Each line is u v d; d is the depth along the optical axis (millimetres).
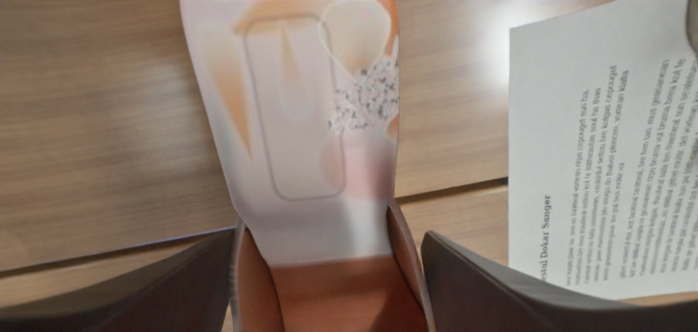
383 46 103
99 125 195
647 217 227
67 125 195
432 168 210
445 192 223
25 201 214
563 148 206
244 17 99
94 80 186
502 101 194
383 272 159
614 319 55
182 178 210
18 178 208
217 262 121
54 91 188
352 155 116
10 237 224
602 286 251
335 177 119
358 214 126
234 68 104
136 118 194
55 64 183
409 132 200
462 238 232
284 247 135
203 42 102
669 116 200
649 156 210
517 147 205
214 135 112
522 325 77
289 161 116
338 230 130
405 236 132
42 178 208
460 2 174
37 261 232
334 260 150
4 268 234
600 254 239
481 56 184
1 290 241
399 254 148
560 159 209
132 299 75
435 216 224
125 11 173
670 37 184
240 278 133
